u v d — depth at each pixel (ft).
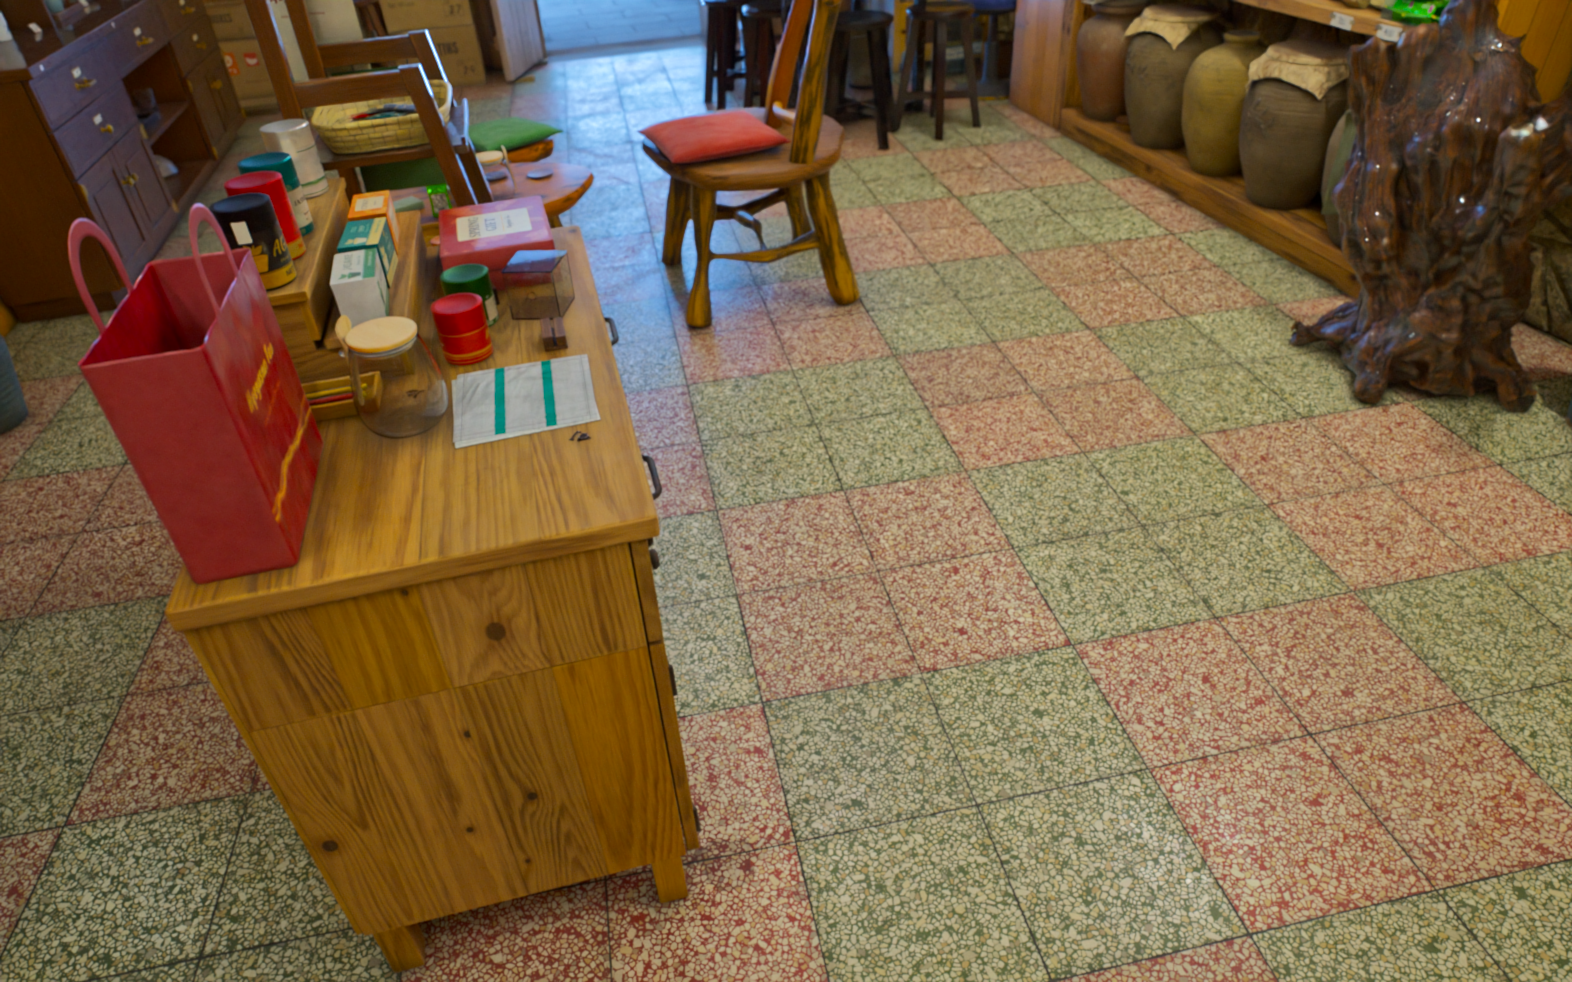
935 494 7.416
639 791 4.246
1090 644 6.072
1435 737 5.360
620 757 4.093
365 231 4.560
